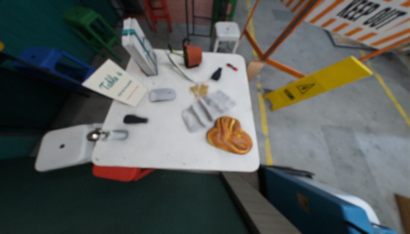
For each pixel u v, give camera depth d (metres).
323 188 0.556
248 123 0.295
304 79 0.771
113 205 0.418
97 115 1.007
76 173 0.650
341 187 0.855
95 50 1.178
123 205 0.423
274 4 1.912
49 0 0.873
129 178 0.456
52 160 0.472
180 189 0.582
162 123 0.286
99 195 0.469
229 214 0.430
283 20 1.729
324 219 0.404
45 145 0.493
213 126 0.288
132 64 0.360
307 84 0.762
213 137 0.240
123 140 0.266
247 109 0.311
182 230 0.340
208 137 0.254
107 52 1.319
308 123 1.056
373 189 0.858
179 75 0.349
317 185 0.589
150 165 0.247
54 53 0.724
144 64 0.291
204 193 0.565
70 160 0.472
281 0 0.741
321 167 0.906
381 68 1.390
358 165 0.923
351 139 1.010
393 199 0.837
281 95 0.956
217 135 0.237
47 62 0.692
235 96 0.327
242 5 1.859
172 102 0.311
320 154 0.947
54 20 0.914
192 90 0.328
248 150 0.228
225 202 0.506
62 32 0.972
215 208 0.457
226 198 0.539
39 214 0.348
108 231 0.314
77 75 1.125
